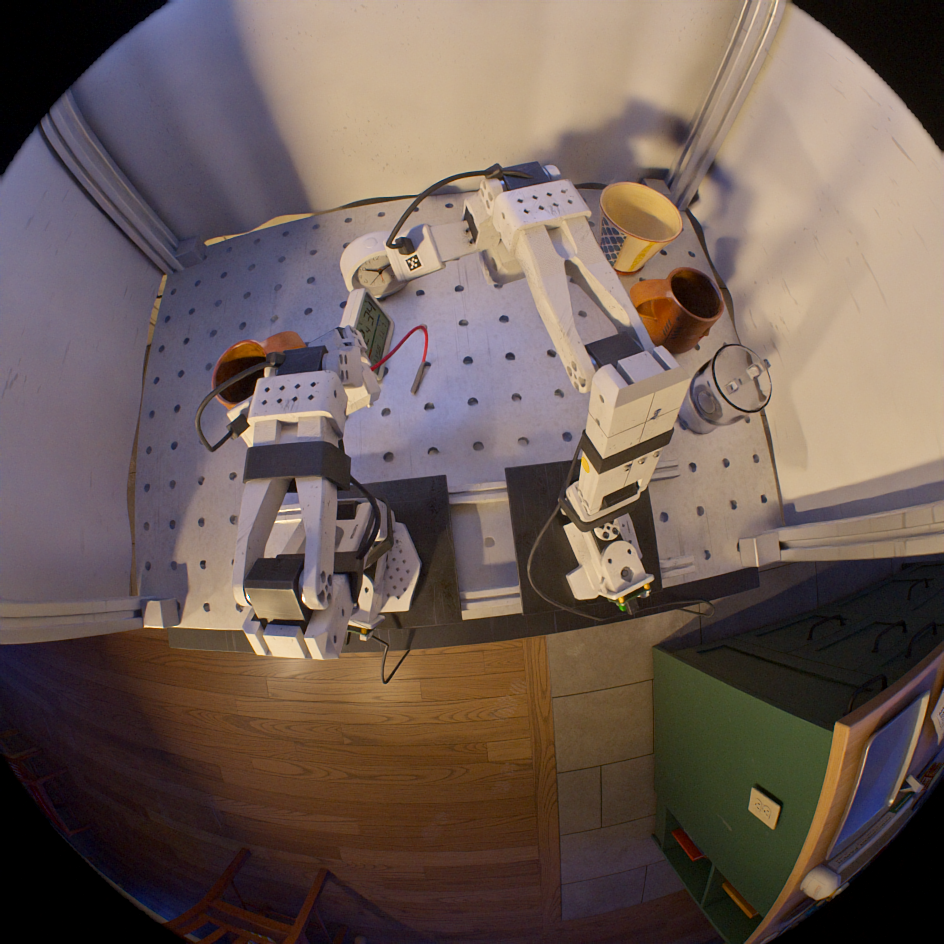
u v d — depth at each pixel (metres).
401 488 0.444
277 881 1.027
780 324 0.426
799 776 0.477
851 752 0.374
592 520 0.362
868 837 0.277
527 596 0.422
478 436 0.483
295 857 1.071
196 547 0.453
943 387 0.197
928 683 0.383
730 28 0.224
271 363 0.235
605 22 0.274
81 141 0.215
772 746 0.587
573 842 1.113
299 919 0.723
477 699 1.240
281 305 0.520
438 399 0.492
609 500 0.303
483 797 1.162
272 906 0.976
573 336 0.224
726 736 0.767
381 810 1.143
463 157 0.493
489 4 0.254
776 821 0.478
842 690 0.560
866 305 0.280
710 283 0.437
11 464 0.250
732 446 0.482
